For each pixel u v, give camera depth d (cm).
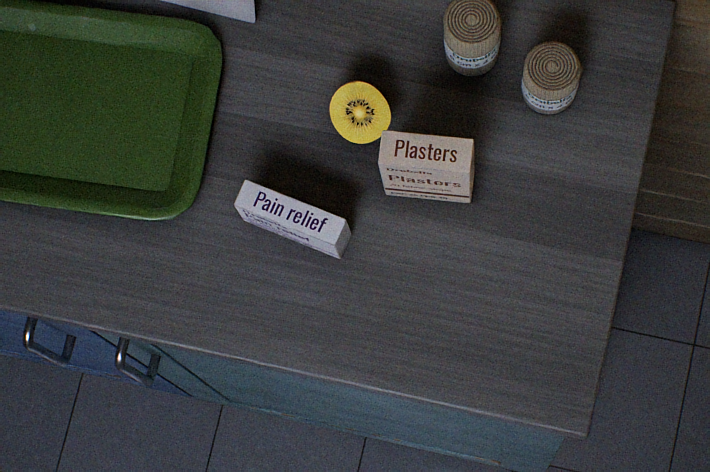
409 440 194.9
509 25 134.6
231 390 183.7
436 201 131.9
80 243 133.8
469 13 126.7
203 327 131.4
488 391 128.3
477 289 130.1
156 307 132.1
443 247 131.1
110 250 133.4
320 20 136.1
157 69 136.0
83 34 136.8
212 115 133.8
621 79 132.8
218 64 134.6
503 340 129.0
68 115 135.8
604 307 128.9
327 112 134.4
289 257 132.0
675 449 208.5
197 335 131.3
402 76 134.5
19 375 218.1
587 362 128.1
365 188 132.7
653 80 132.5
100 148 135.0
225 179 133.9
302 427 213.3
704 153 174.5
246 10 135.3
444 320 129.8
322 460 212.1
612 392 210.8
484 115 133.1
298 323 130.8
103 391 216.6
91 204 133.0
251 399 189.5
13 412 217.1
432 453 211.1
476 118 133.1
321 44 135.7
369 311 130.5
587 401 127.4
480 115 133.2
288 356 130.3
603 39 133.7
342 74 135.0
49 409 216.7
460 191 128.0
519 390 128.1
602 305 128.9
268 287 131.6
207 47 135.1
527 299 129.6
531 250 130.4
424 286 130.5
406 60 134.7
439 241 131.2
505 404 127.9
